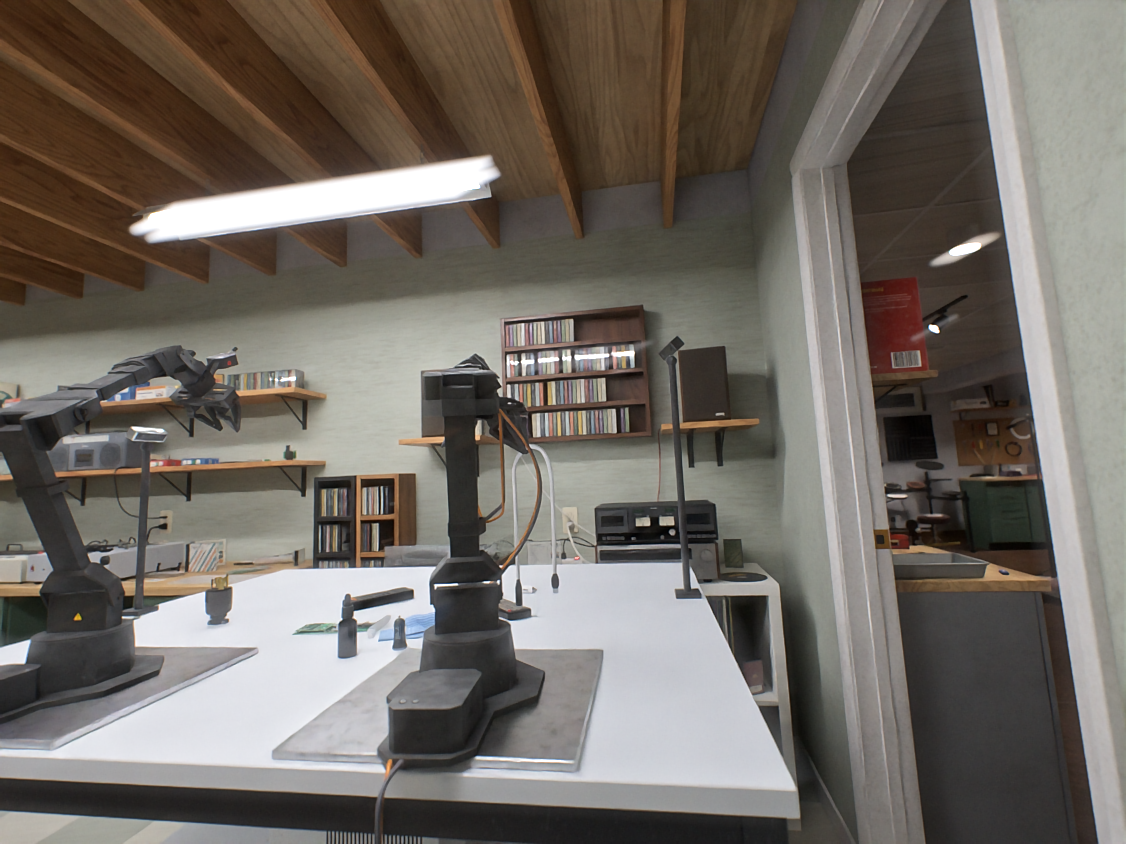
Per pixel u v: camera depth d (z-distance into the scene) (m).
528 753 0.563
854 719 1.411
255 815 0.586
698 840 0.515
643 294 2.393
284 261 2.750
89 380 2.885
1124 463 0.558
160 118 1.679
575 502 2.342
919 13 1.034
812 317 1.547
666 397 2.323
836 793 1.644
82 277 2.959
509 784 0.539
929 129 1.764
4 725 0.689
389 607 1.288
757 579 1.834
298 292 2.714
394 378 2.565
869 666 1.410
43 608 2.253
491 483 2.420
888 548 1.432
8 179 1.950
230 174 1.952
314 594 1.480
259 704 0.746
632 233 2.434
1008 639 1.481
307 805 0.579
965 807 1.455
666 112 1.655
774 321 2.051
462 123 1.987
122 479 2.776
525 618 1.135
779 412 2.065
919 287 3.399
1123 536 0.565
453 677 0.643
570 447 2.374
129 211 2.405
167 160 2.132
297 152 1.743
